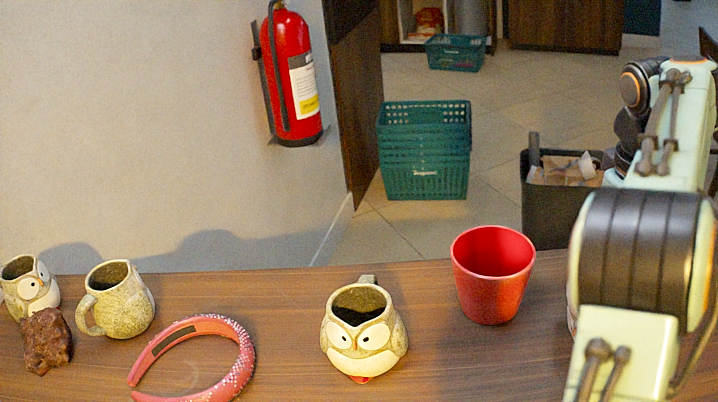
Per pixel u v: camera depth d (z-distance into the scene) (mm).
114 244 1156
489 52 4674
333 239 2551
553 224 2060
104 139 1101
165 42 1274
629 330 214
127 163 1185
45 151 935
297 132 1791
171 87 1322
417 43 4774
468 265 743
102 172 1104
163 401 607
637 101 424
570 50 4607
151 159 1271
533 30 4540
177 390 654
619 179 495
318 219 2386
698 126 290
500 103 3795
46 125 931
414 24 5038
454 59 4605
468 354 670
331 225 2543
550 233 2087
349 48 2554
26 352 677
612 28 4318
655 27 4559
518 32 4588
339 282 810
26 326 705
